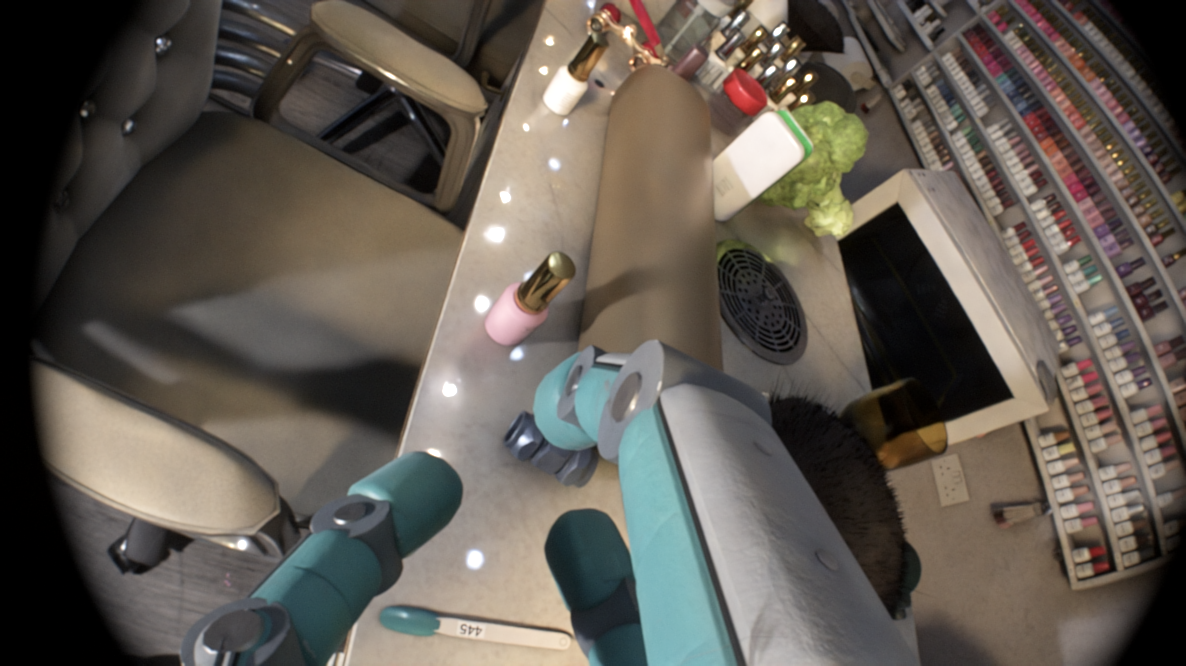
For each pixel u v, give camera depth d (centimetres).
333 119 125.1
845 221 65.2
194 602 70.8
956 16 205.2
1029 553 122.4
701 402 5.8
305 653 7.5
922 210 86.5
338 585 8.6
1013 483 132.6
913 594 144.3
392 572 10.3
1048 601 113.9
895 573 23.1
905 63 223.8
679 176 43.4
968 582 132.7
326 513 10.2
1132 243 119.6
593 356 9.8
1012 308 92.4
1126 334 115.3
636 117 46.2
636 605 11.5
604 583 11.9
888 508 24.4
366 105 117.2
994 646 120.3
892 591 22.9
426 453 12.3
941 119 188.5
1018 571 123.0
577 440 11.0
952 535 141.6
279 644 6.9
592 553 12.3
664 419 5.7
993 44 177.3
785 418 24.3
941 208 90.8
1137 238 122.5
